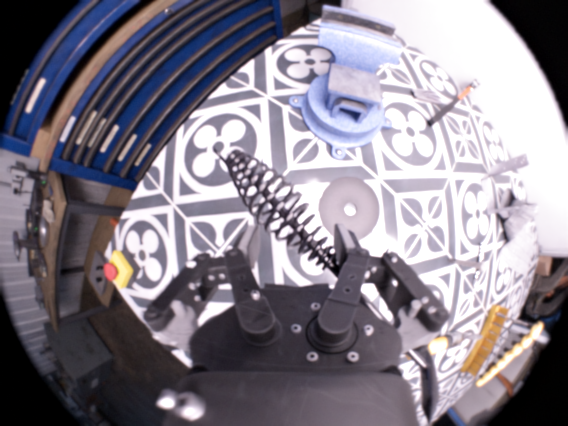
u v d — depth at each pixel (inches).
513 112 8.06
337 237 5.43
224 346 2.18
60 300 31.53
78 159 14.61
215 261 4.38
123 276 12.71
